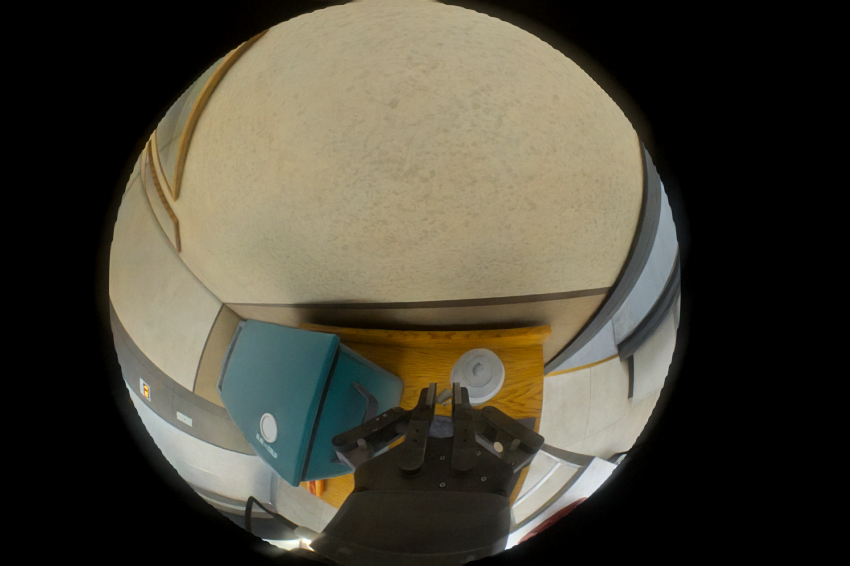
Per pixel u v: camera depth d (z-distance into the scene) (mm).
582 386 579
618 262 110
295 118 100
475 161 118
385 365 393
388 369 384
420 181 147
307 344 202
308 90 76
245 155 128
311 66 51
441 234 190
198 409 463
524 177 111
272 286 403
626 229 71
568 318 244
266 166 146
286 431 132
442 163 128
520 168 107
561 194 105
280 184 167
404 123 105
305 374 174
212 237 287
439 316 330
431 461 63
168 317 449
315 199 182
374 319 402
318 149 131
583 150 56
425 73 62
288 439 124
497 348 317
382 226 198
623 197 50
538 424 182
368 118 104
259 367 210
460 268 223
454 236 187
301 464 105
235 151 120
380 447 94
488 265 207
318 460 126
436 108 88
